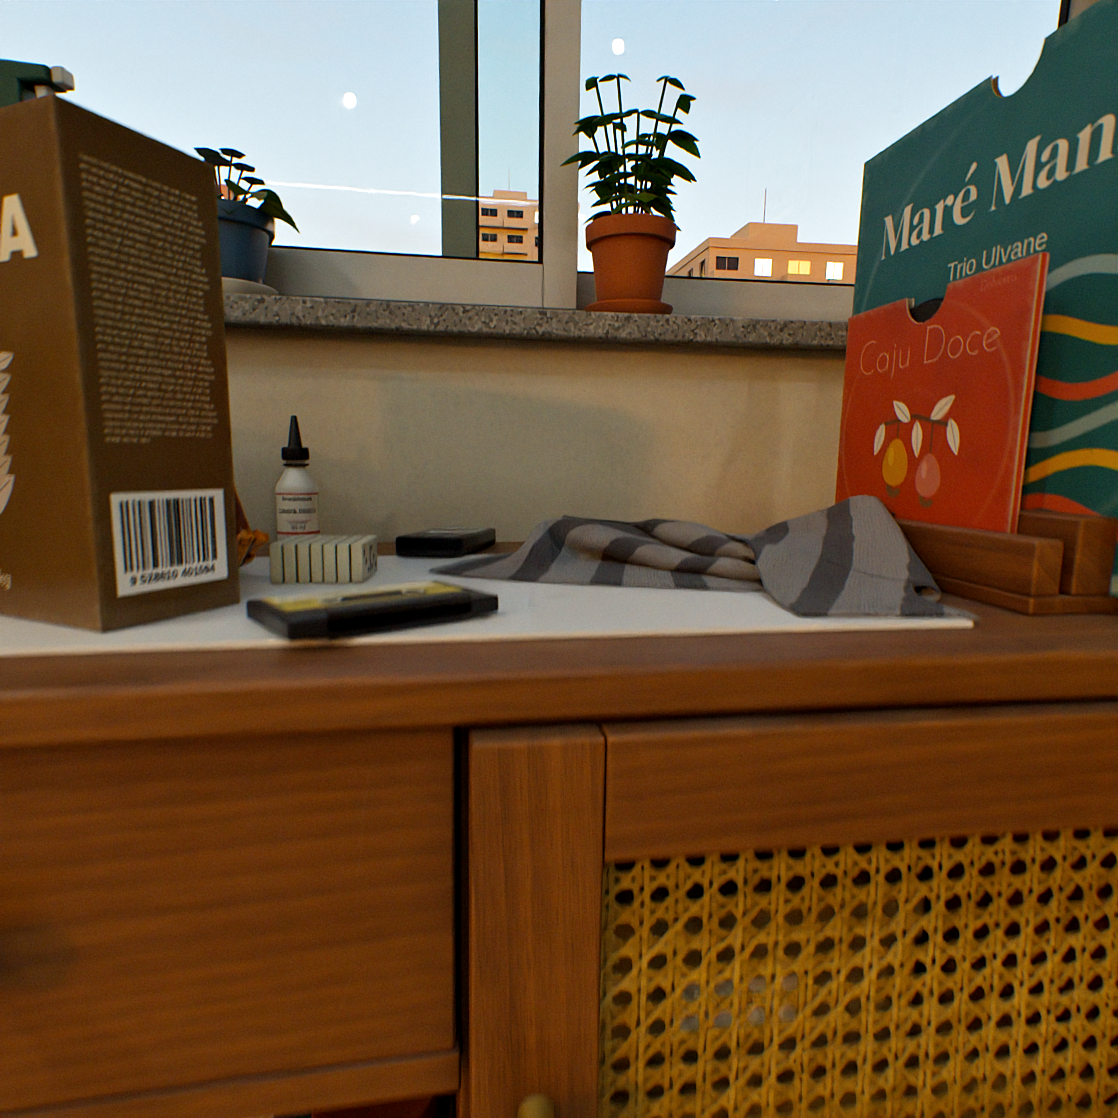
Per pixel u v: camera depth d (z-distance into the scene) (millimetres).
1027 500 439
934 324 475
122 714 252
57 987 274
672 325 665
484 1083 286
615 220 656
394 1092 305
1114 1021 345
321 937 288
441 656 291
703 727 285
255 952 284
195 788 271
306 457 602
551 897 280
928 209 525
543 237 744
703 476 721
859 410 557
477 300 741
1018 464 410
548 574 458
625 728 283
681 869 298
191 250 332
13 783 261
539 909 279
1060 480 417
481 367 671
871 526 475
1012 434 412
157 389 322
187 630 315
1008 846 322
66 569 313
